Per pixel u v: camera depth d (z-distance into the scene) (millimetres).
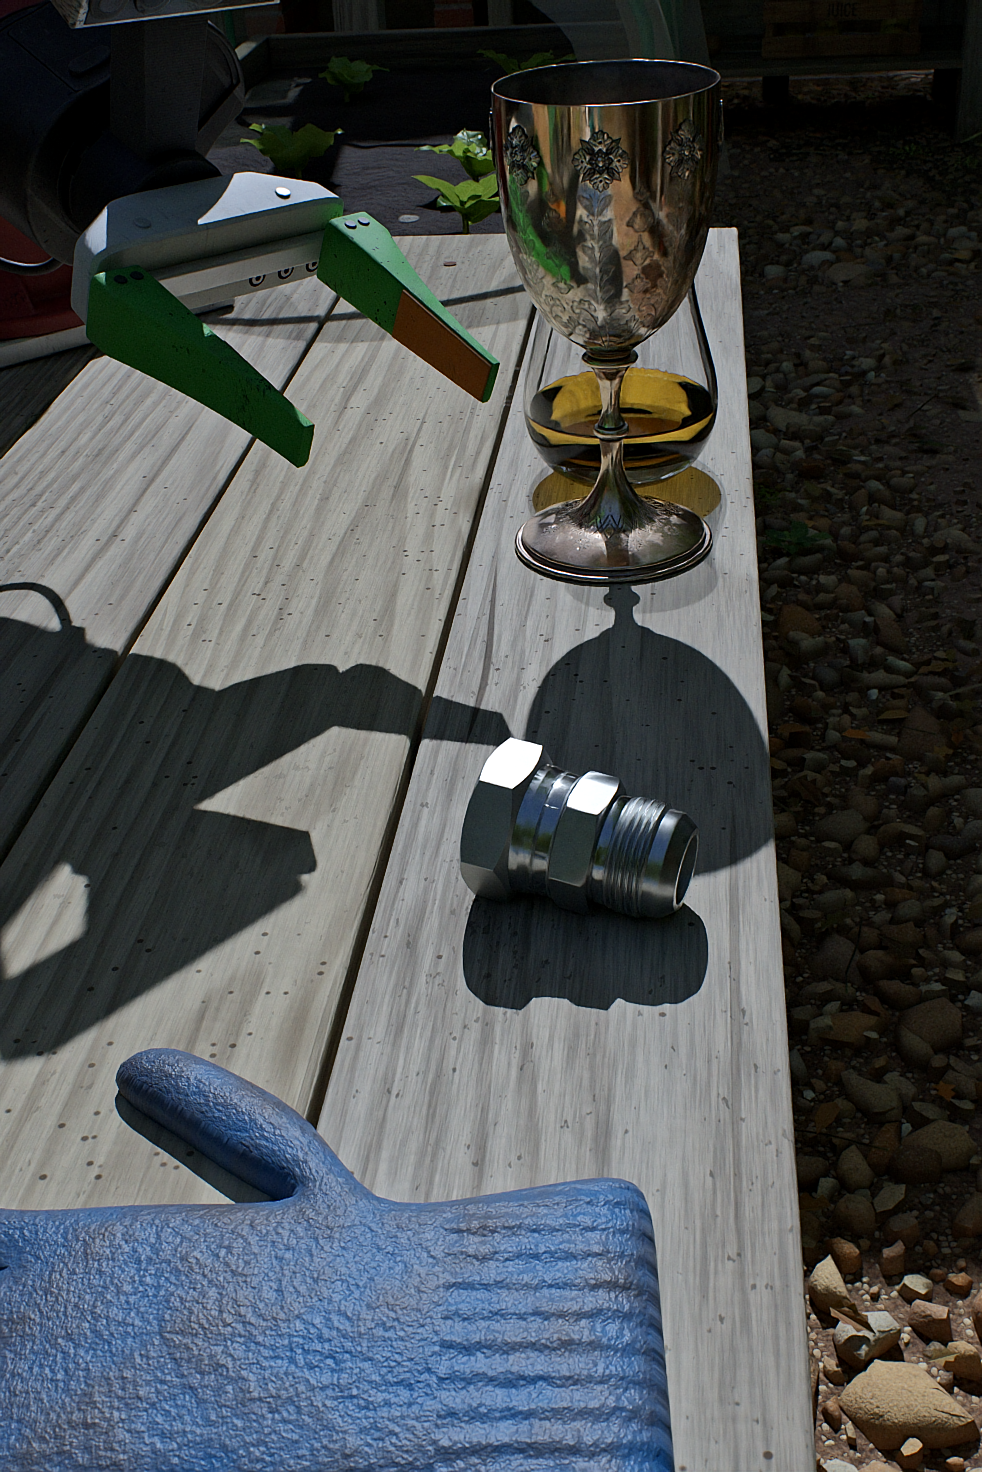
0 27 637
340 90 1944
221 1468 329
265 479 783
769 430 2861
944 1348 1280
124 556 718
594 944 478
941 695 2052
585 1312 355
